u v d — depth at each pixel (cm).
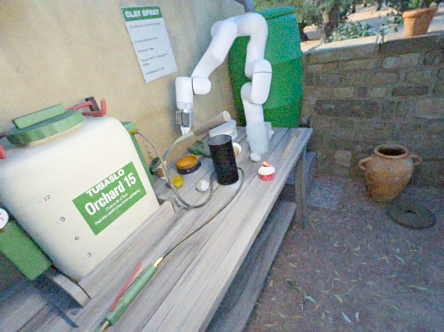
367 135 177.2
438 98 145.4
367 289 122.1
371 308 114.3
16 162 49.9
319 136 196.1
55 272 66.1
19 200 50.8
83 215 60.7
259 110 120.8
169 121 127.0
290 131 132.6
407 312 109.8
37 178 51.8
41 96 76.9
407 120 160.4
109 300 63.5
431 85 144.5
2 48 67.6
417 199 166.6
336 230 157.9
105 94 95.1
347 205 175.2
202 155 129.1
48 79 78.0
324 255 143.9
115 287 66.5
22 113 73.3
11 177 49.1
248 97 113.2
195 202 93.4
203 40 142.9
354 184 193.9
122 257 69.9
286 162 105.2
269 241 133.7
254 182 97.0
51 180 53.7
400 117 160.2
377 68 153.6
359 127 176.5
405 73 147.7
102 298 63.3
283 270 140.8
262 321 119.3
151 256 73.9
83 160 59.2
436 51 134.1
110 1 92.2
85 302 61.4
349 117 178.1
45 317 63.0
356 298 119.5
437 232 141.8
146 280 64.4
